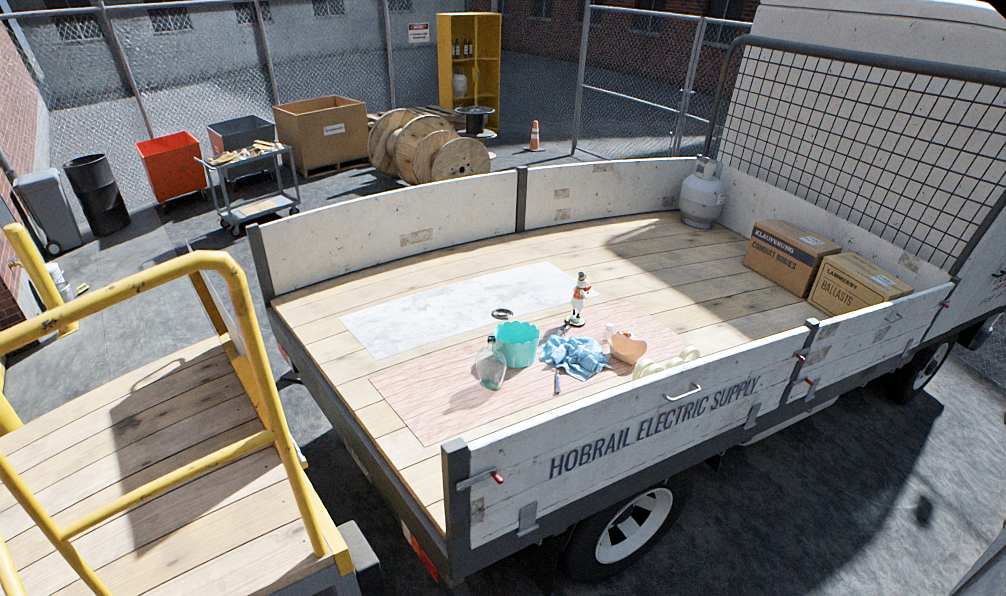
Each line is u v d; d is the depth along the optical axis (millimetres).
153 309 4399
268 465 1915
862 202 2562
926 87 2005
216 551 1703
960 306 2648
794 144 2707
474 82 6960
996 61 1875
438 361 2244
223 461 1250
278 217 5540
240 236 5269
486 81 7018
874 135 2339
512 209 2916
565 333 2377
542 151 7092
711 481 3100
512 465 1504
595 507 1926
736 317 2553
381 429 2009
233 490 1850
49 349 4167
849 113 2381
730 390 1821
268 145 4912
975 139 2032
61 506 1834
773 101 2666
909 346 2486
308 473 3119
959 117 2043
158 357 3906
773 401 2069
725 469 3159
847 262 2487
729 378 1758
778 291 2783
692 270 2847
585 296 2285
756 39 2450
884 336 2222
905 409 3644
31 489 1896
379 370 2222
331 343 2346
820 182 2706
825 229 2727
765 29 2501
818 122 2528
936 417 3622
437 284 2648
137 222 5970
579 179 2941
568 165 2831
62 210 5246
